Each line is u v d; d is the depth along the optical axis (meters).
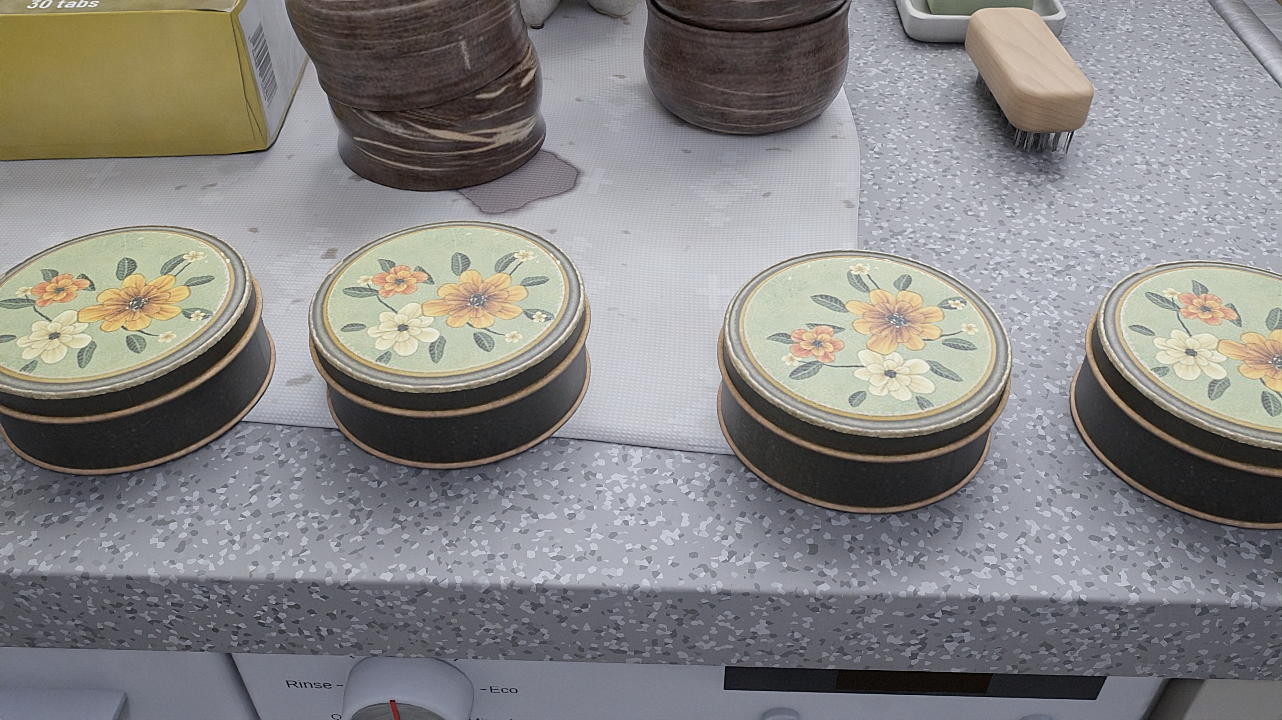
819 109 0.513
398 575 0.328
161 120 0.495
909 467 0.333
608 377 0.392
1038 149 0.511
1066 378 0.392
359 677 0.431
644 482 0.356
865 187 0.487
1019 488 0.353
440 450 0.355
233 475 0.359
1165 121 0.530
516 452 0.363
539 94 0.497
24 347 0.350
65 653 0.443
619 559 0.332
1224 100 0.545
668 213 0.471
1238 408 0.327
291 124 0.531
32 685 0.460
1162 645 0.334
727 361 0.353
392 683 0.424
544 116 0.535
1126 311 0.362
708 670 0.436
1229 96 0.548
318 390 0.388
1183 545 0.335
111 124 0.495
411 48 0.437
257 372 0.383
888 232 0.461
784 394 0.333
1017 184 0.488
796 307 0.363
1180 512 0.345
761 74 0.487
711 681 0.441
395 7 0.427
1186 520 0.343
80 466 0.357
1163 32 0.604
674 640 0.341
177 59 0.476
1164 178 0.492
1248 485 0.330
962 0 0.590
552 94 0.552
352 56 0.441
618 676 0.441
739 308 0.364
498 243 0.391
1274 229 0.461
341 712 0.466
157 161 0.505
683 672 0.438
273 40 0.515
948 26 0.585
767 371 0.340
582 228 0.463
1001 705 0.446
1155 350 0.347
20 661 0.449
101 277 0.377
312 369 0.396
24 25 0.462
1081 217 0.469
